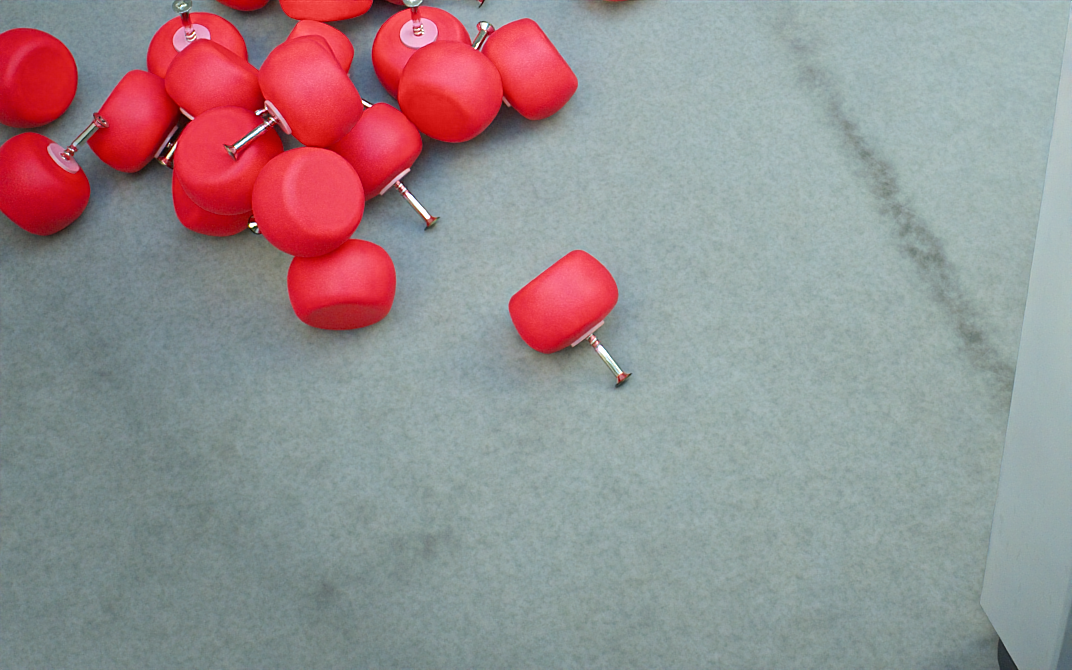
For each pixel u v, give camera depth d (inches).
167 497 35.64
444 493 35.72
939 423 36.46
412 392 36.76
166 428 36.35
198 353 37.15
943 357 37.16
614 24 41.10
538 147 39.55
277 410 36.56
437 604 34.63
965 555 35.13
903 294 37.85
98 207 38.79
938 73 40.48
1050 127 39.81
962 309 37.69
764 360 37.13
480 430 36.37
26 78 38.76
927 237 38.50
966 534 35.34
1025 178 39.19
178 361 37.06
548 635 34.35
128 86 38.29
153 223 38.61
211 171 36.12
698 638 34.34
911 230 38.58
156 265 38.13
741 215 38.75
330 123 35.88
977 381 36.91
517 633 34.37
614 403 36.66
